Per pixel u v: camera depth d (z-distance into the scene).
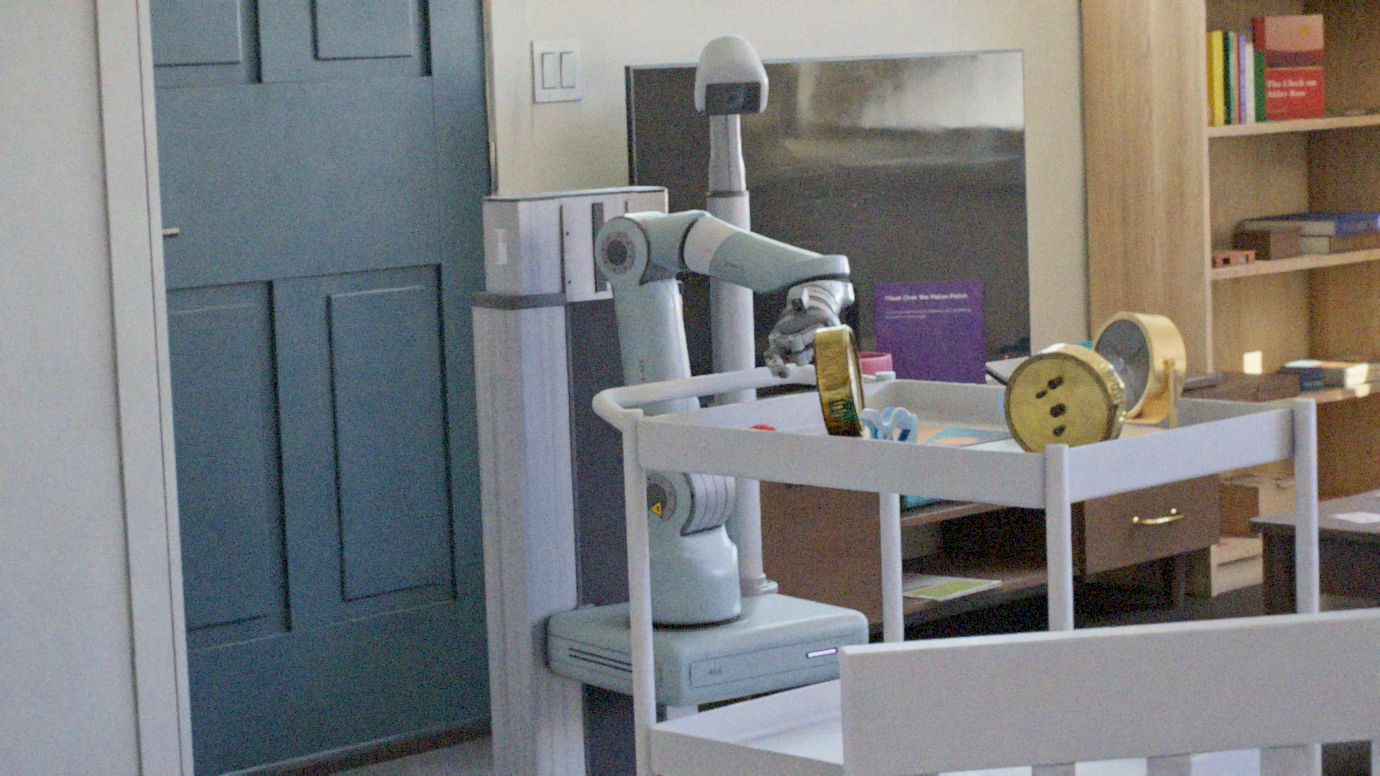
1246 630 1.682
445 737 5.585
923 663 1.655
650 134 5.645
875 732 1.655
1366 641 1.693
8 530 4.238
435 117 5.539
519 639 3.816
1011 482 2.860
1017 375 2.972
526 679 3.811
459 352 5.606
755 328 5.862
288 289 5.331
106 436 4.342
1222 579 6.724
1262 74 6.796
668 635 3.634
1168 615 6.483
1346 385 7.046
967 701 1.661
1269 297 7.300
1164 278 6.680
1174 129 6.619
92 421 4.324
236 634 5.305
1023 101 6.378
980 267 6.308
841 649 1.664
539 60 5.697
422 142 5.521
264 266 5.293
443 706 5.622
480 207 5.623
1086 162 6.803
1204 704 1.682
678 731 3.295
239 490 5.286
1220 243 7.154
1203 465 3.005
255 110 5.263
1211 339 6.626
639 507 3.244
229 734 5.291
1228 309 7.189
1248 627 1.682
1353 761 5.120
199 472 5.226
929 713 1.658
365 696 5.494
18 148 4.218
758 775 3.147
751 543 3.888
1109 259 6.784
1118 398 2.940
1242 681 1.684
